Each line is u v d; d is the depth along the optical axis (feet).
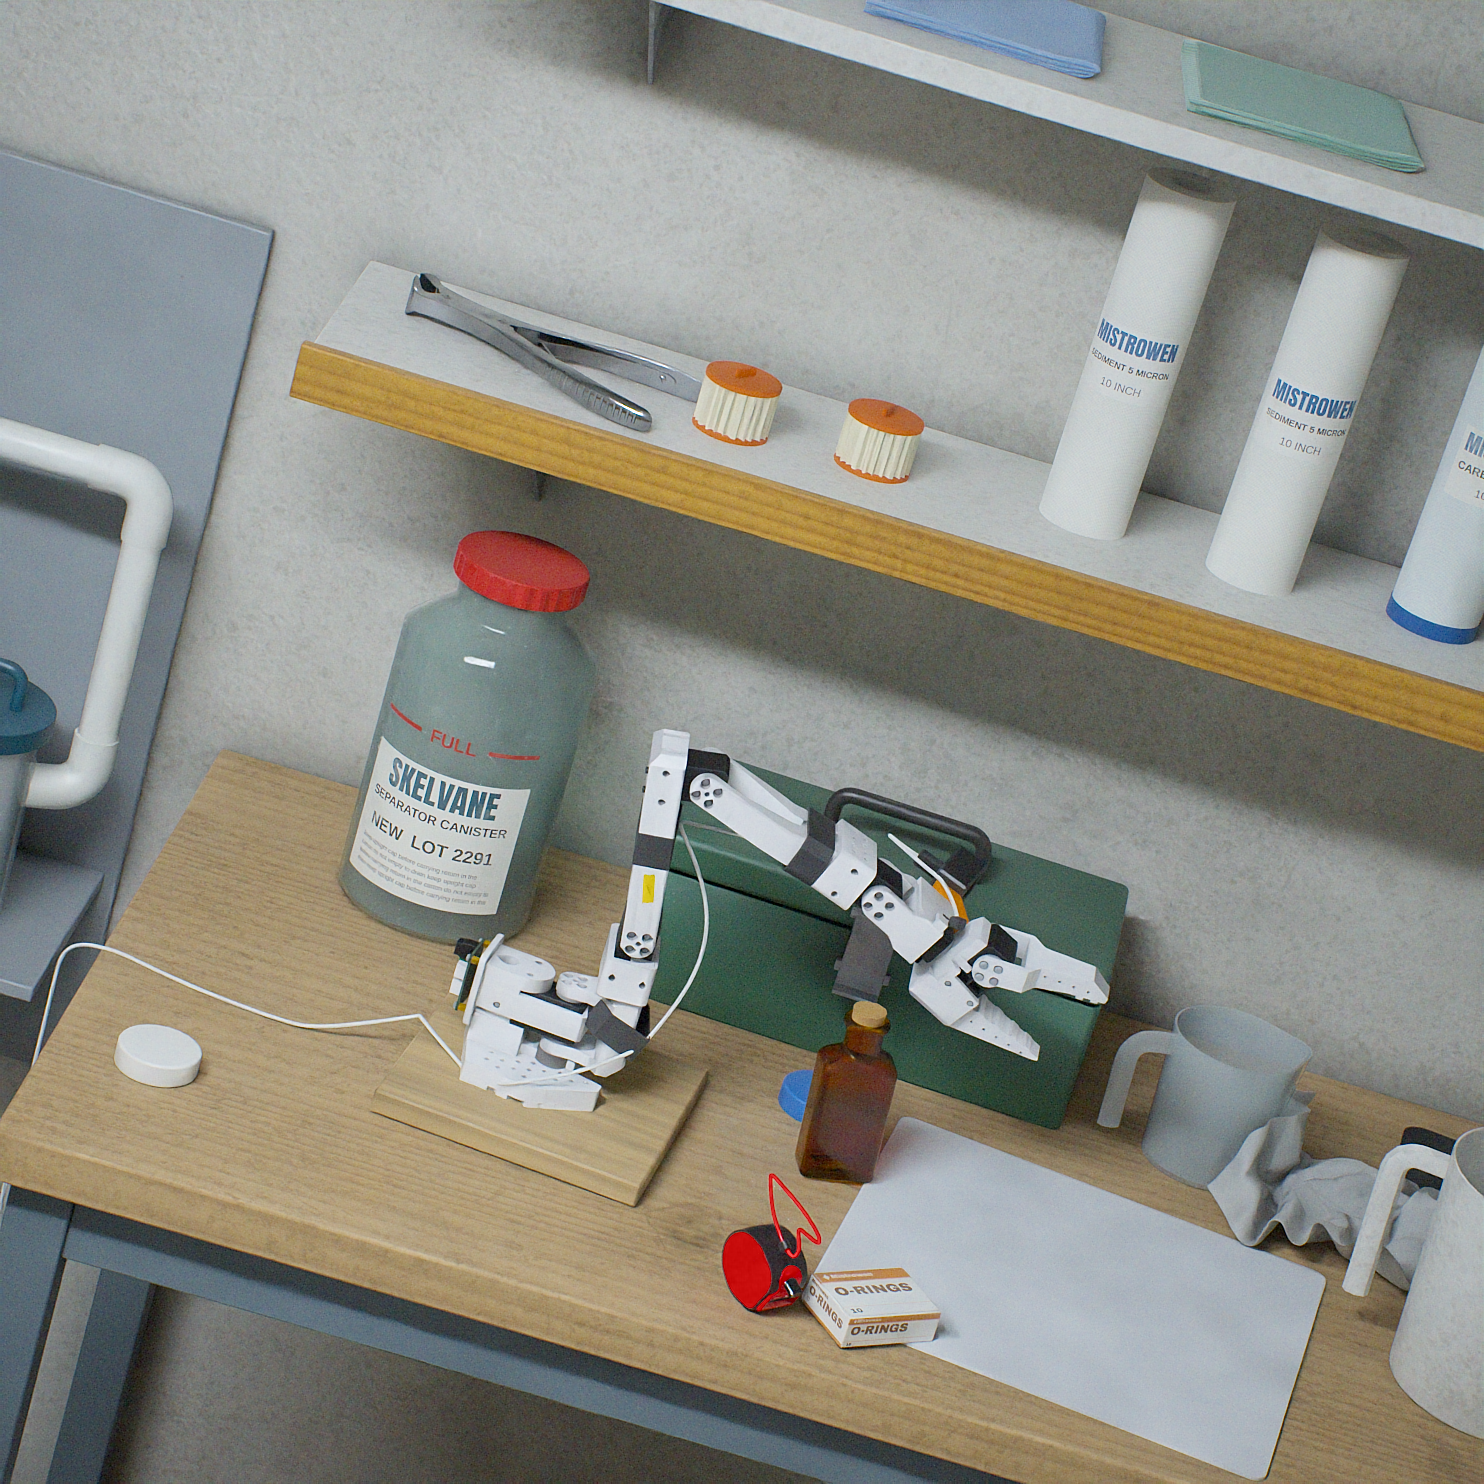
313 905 9.994
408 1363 11.232
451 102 9.946
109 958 9.512
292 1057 9.335
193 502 10.344
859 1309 8.861
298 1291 8.915
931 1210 9.470
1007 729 10.387
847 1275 8.970
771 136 9.896
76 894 10.600
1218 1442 8.927
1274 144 9.038
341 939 9.881
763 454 9.638
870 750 10.445
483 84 9.922
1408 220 8.978
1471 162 9.353
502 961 9.334
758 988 9.964
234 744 10.617
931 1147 9.729
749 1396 8.802
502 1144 9.163
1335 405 9.517
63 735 10.613
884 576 10.272
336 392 9.327
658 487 9.331
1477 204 9.040
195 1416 11.359
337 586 10.430
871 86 9.828
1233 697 10.295
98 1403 11.142
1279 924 10.505
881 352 10.063
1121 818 10.443
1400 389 9.966
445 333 9.783
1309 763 10.338
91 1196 8.786
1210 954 10.555
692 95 9.880
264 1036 9.385
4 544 10.437
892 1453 8.913
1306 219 9.839
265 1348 11.259
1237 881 10.474
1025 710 10.363
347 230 10.088
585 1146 9.210
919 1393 8.798
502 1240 8.891
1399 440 10.012
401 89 9.947
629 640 10.403
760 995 9.970
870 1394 8.771
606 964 9.224
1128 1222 9.666
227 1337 11.259
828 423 9.943
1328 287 9.425
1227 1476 8.837
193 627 10.510
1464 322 9.891
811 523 9.326
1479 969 10.494
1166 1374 9.115
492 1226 8.930
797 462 9.651
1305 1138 10.301
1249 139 9.019
